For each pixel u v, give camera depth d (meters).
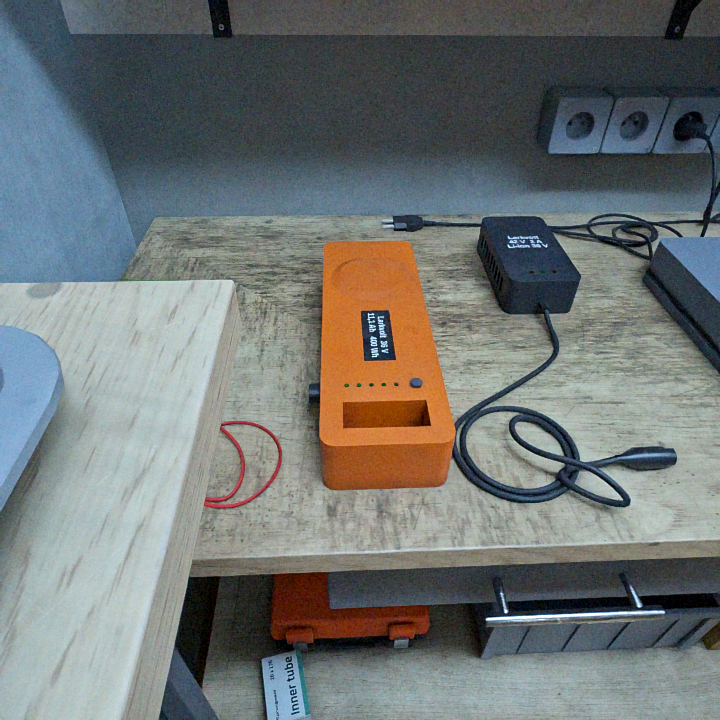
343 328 0.520
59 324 0.161
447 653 0.981
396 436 0.415
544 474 0.462
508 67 0.717
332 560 0.410
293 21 0.670
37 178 0.587
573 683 0.945
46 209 0.604
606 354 0.588
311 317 0.634
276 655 0.933
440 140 0.778
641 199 0.856
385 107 0.744
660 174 0.829
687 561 0.504
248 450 0.479
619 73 0.728
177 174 0.793
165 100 0.724
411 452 0.417
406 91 0.731
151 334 0.157
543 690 0.936
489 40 0.694
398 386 0.458
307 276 0.704
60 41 0.643
